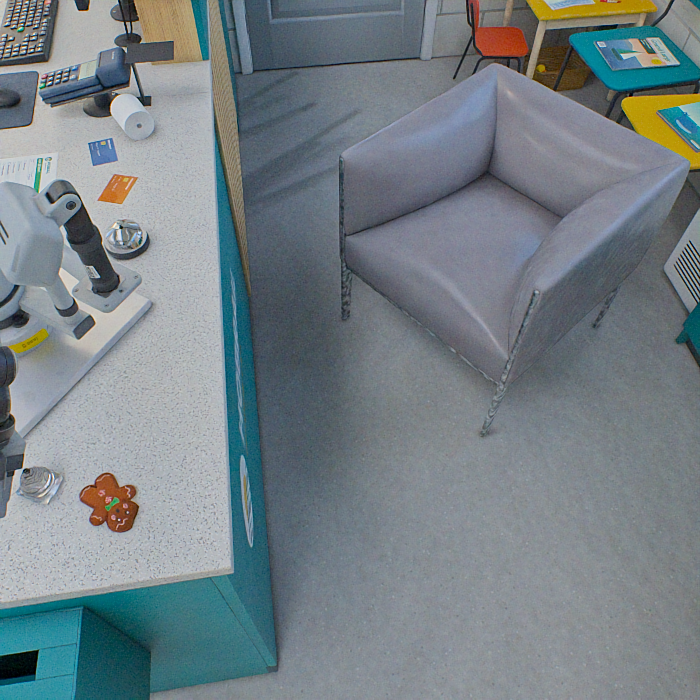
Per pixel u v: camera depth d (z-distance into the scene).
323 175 2.733
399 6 3.058
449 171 1.858
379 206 1.823
